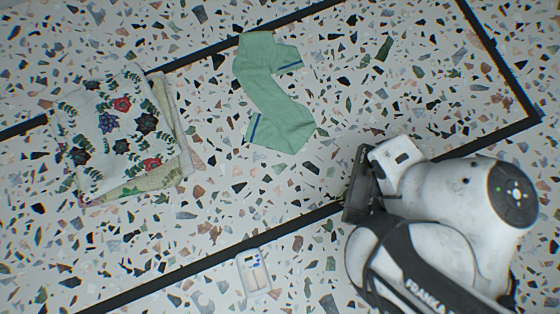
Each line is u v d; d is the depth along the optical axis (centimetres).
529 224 34.9
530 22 88.5
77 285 73.3
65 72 84.1
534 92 84.2
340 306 73.0
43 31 86.5
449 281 28.9
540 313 73.0
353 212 52.1
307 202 77.7
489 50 86.6
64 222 76.2
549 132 82.0
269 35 84.6
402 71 85.1
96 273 73.9
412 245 34.2
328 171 79.3
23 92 82.8
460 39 87.2
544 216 77.6
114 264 74.3
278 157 79.9
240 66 84.3
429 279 29.8
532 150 81.0
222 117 81.9
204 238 75.8
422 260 32.1
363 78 84.5
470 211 36.3
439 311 28.0
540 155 80.7
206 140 80.7
